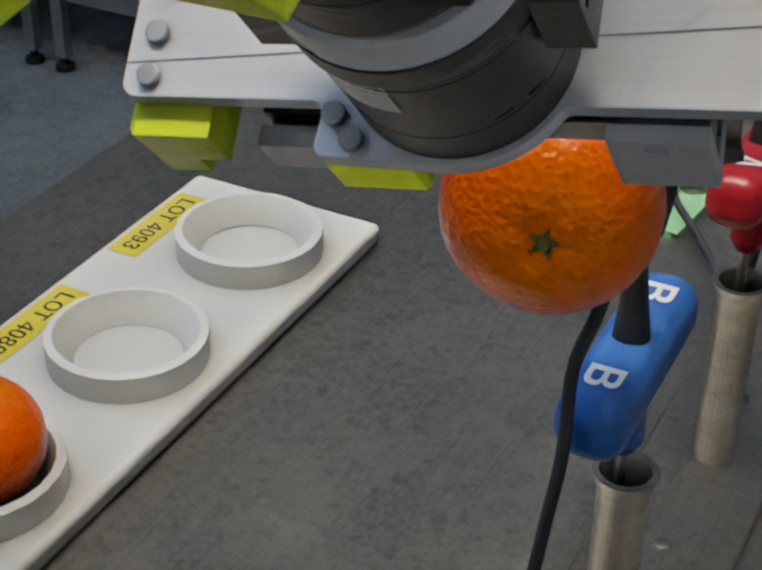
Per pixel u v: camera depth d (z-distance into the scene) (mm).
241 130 965
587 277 410
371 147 341
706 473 681
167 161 382
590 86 330
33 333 752
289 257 789
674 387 744
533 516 664
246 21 317
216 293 786
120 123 2896
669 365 507
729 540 644
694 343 776
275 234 836
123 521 657
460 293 811
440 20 277
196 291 787
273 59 355
